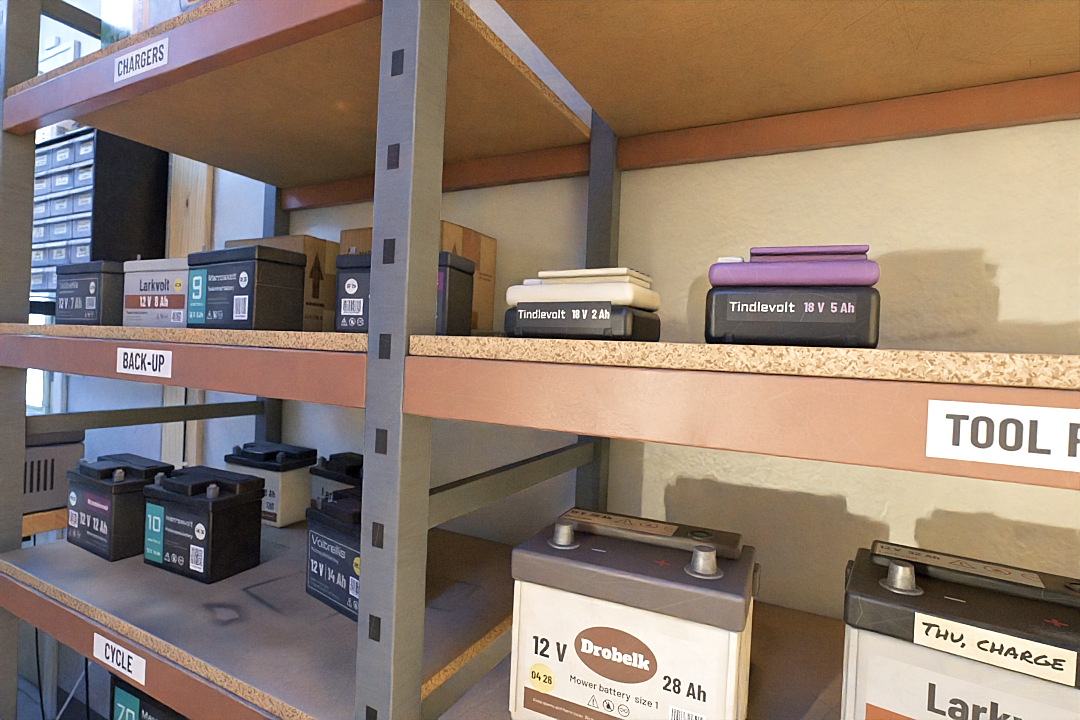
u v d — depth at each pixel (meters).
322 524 0.699
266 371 0.513
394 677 0.440
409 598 0.453
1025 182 0.641
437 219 0.465
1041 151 0.635
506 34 0.978
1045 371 0.258
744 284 0.407
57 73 0.725
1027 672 0.361
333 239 1.174
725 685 0.411
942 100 0.655
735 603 0.405
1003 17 0.515
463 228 0.834
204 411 1.089
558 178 0.913
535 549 0.486
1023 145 0.643
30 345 0.743
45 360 0.722
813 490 0.742
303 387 0.489
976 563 0.457
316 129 0.863
